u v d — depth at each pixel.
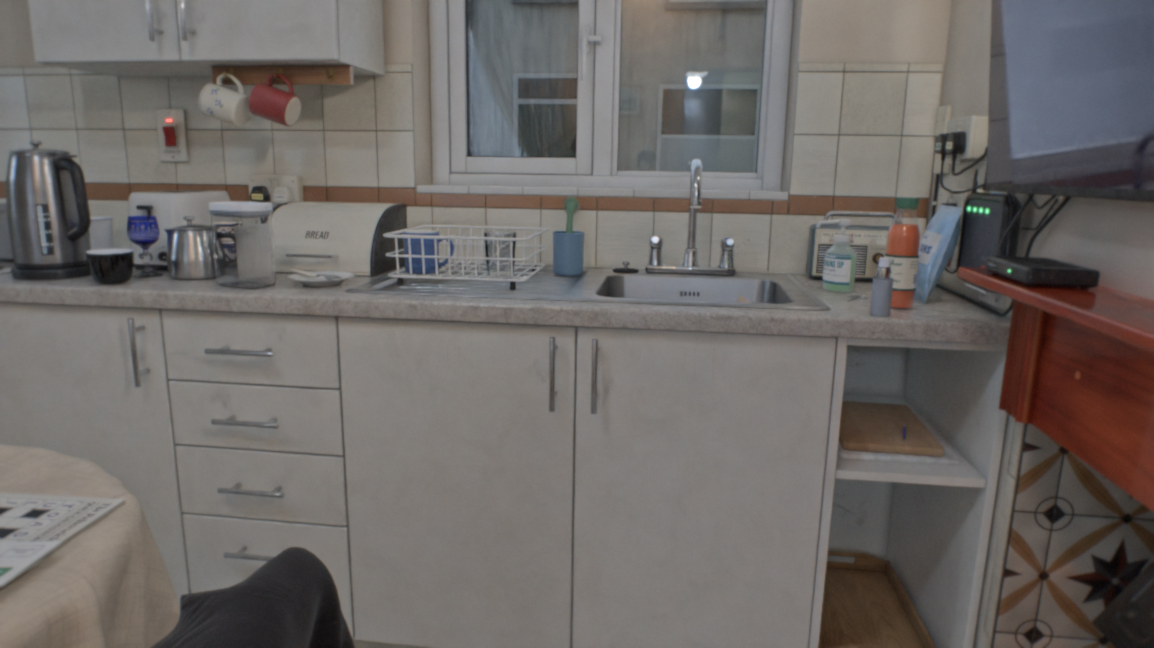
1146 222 1.003
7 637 0.660
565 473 1.527
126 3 1.734
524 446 1.527
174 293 1.540
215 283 1.650
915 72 1.808
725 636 1.554
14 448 1.073
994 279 1.148
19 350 1.643
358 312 1.492
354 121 2.014
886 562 1.948
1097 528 1.336
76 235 1.669
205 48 1.730
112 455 1.666
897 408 1.749
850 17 1.806
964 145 1.547
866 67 1.816
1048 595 1.373
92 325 1.605
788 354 1.416
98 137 2.123
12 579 0.723
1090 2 0.975
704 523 1.509
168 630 0.932
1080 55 1.006
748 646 1.552
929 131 1.826
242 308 1.525
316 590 0.770
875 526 2.021
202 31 1.723
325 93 2.009
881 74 1.814
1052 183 1.100
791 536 1.490
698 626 1.558
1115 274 1.070
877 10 1.795
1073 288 1.064
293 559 0.781
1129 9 0.893
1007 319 1.376
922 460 1.491
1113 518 1.330
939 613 1.624
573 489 1.541
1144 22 0.865
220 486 1.644
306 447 1.595
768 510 1.485
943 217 1.522
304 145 2.046
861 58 1.821
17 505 0.896
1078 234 1.173
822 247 1.808
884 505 2.006
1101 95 0.961
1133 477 0.956
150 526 1.691
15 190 1.625
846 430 1.595
